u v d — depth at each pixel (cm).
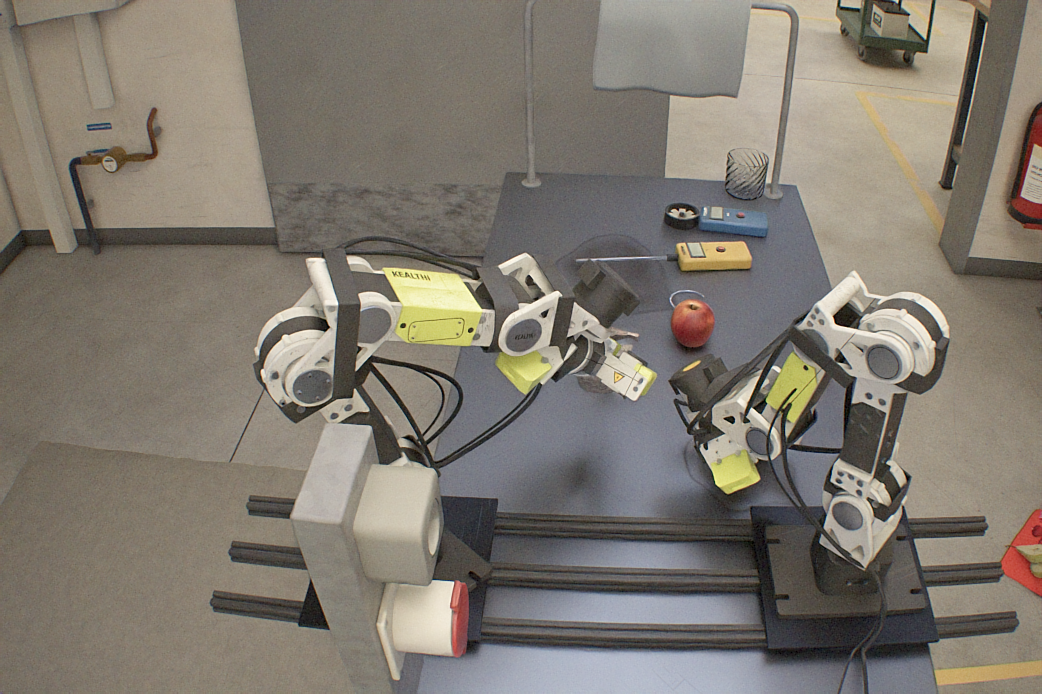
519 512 103.8
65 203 302.0
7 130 281.7
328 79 257.7
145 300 281.1
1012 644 166.8
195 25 253.8
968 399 234.3
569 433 114.7
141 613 177.5
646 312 136.2
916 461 215.4
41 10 235.9
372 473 64.1
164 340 262.5
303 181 282.0
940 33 535.8
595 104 256.4
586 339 86.2
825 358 75.2
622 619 91.1
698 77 149.8
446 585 71.7
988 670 162.2
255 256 301.7
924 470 212.6
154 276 293.3
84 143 284.3
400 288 73.2
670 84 151.4
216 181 291.6
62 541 193.0
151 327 268.3
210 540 196.2
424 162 274.1
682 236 154.7
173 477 212.7
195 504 205.4
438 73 254.1
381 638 67.6
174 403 238.1
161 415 234.0
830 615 86.6
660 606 92.3
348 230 293.0
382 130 267.9
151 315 273.8
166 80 267.0
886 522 80.6
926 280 284.4
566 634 87.4
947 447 219.0
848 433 78.3
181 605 180.2
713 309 136.7
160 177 292.0
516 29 243.2
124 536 195.8
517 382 81.6
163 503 205.3
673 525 99.5
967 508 201.0
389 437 79.6
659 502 104.7
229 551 95.9
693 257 144.0
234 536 197.4
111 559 189.7
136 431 228.4
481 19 242.1
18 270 301.3
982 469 211.6
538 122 262.0
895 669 83.5
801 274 144.6
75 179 286.1
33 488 207.2
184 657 169.0
